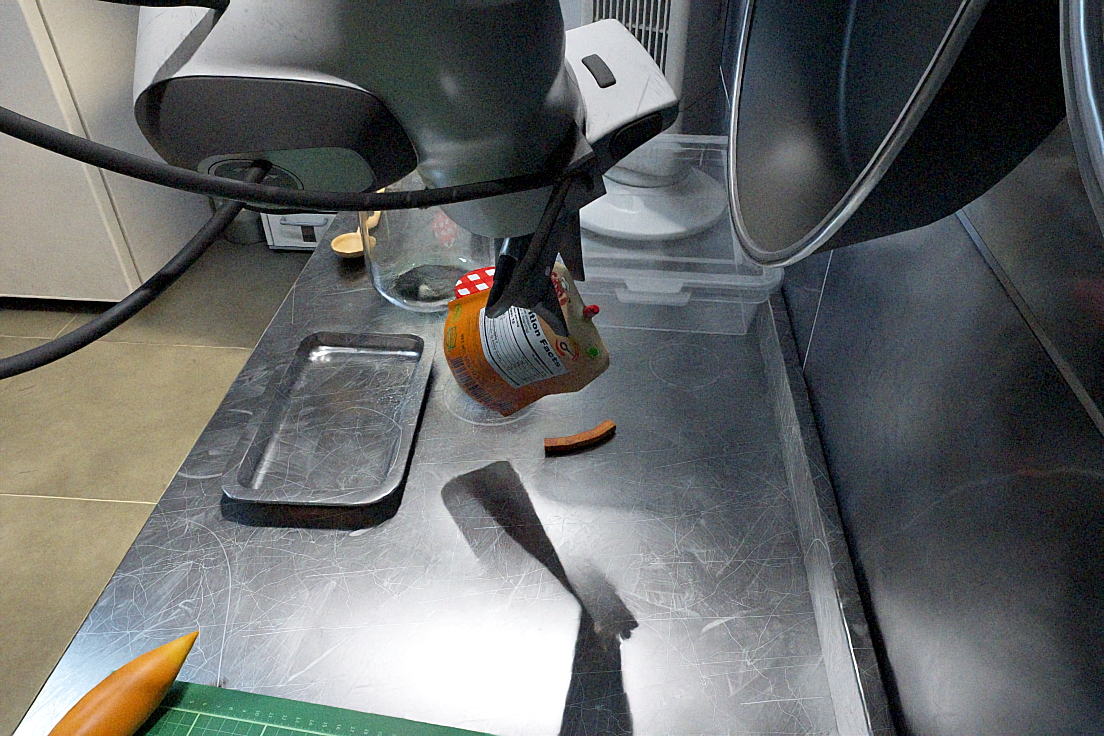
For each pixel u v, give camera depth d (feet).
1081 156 0.374
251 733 1.863
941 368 1.557
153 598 2.161
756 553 2.271
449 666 2.001
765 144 1.248
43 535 6.011
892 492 1.781
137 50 1.063
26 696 5.023
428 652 2.031
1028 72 0.623
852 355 2.115
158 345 7.846
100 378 7.450
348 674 1.985
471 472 2.520
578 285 3.365
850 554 2.051
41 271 7.905
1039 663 1.174
